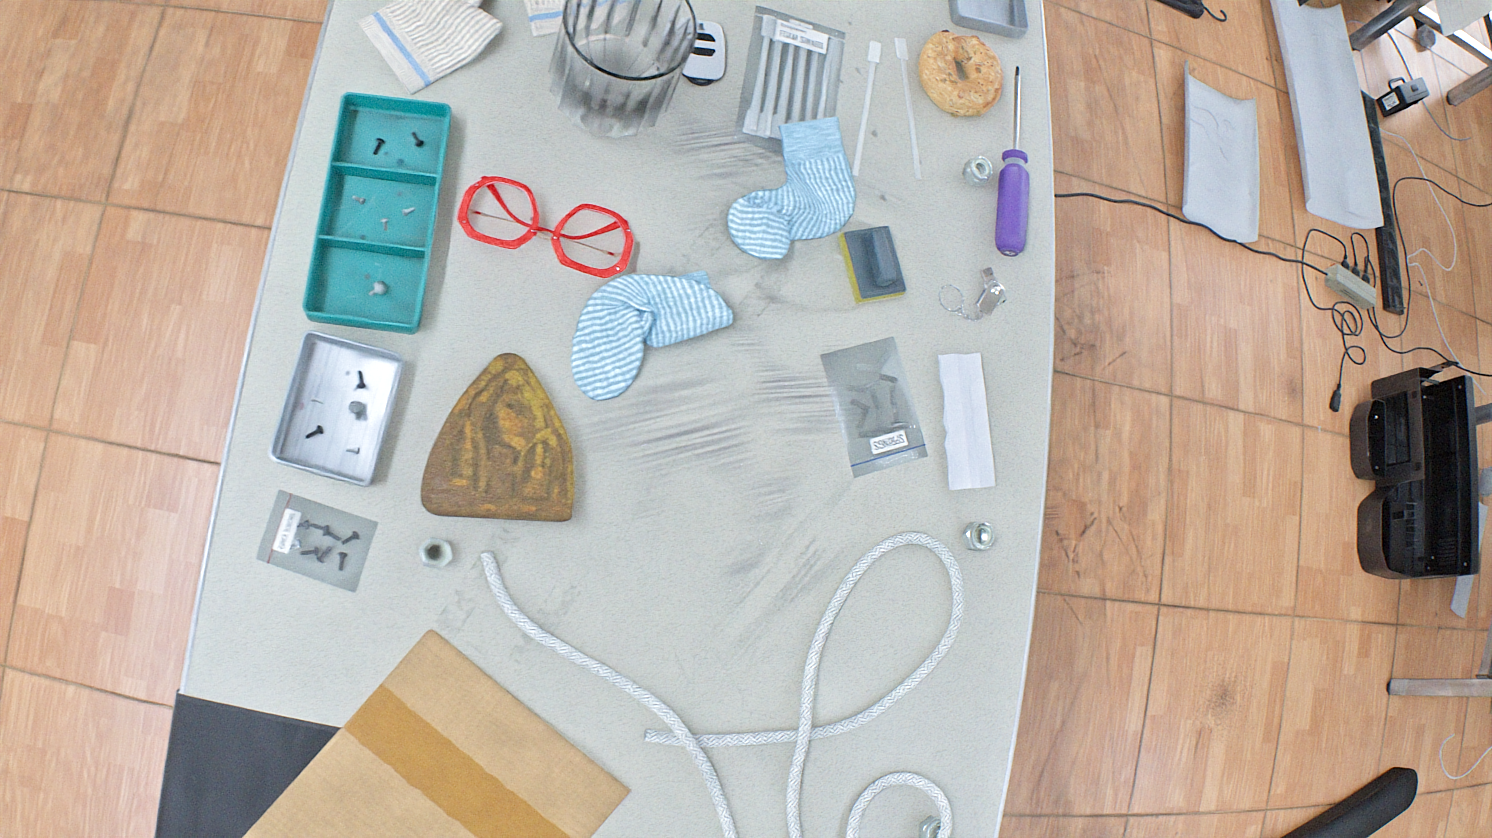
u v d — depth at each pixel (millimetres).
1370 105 1855
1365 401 1668
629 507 832
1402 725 1554
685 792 786
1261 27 1880
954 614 811
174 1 1794
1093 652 1591
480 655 805
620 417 846
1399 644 1592
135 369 1655
